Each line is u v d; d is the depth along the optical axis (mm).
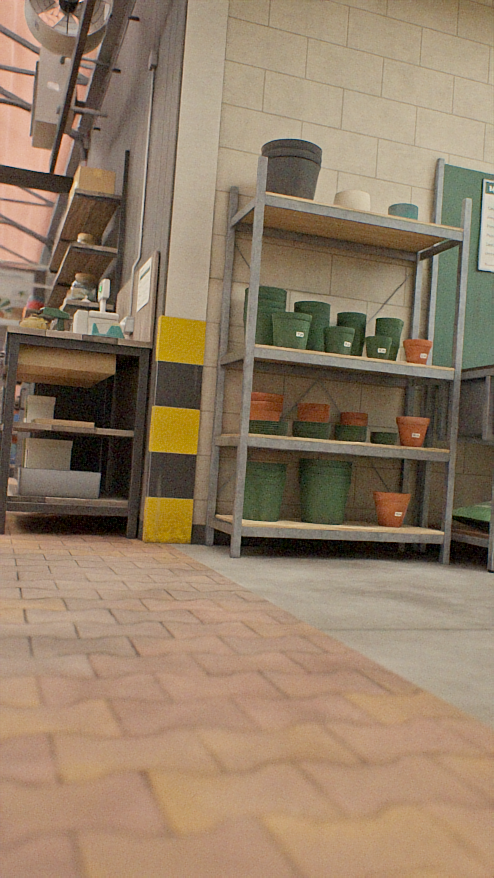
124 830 793
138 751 1006
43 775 912
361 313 3507
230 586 2369
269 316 3318
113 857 739
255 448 3508
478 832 845
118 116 5333
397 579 2782
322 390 3638
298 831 818
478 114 3918
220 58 3474
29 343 3346
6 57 7757
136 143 4463
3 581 2178
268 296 3318
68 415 4502
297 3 3605
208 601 2095
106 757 979
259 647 1616
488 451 3930
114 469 4317
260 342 3328
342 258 3674
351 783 952
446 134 3858
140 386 3499
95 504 3474
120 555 2900
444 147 3854
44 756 968
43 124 6010
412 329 3756
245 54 3522
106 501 3490
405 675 1476
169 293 3395
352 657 1587
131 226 4404
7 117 9152
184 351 3413
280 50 3577
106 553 2928
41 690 1229
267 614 1973
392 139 3761
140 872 716
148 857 744
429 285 3794
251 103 3531
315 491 3305
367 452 3249
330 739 1101
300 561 3102
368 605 2208
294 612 2025
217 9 3470
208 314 3462
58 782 896
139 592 2157
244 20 3521
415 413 3796
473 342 3862
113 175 4765
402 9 3782
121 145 5067
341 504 3331
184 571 2611
